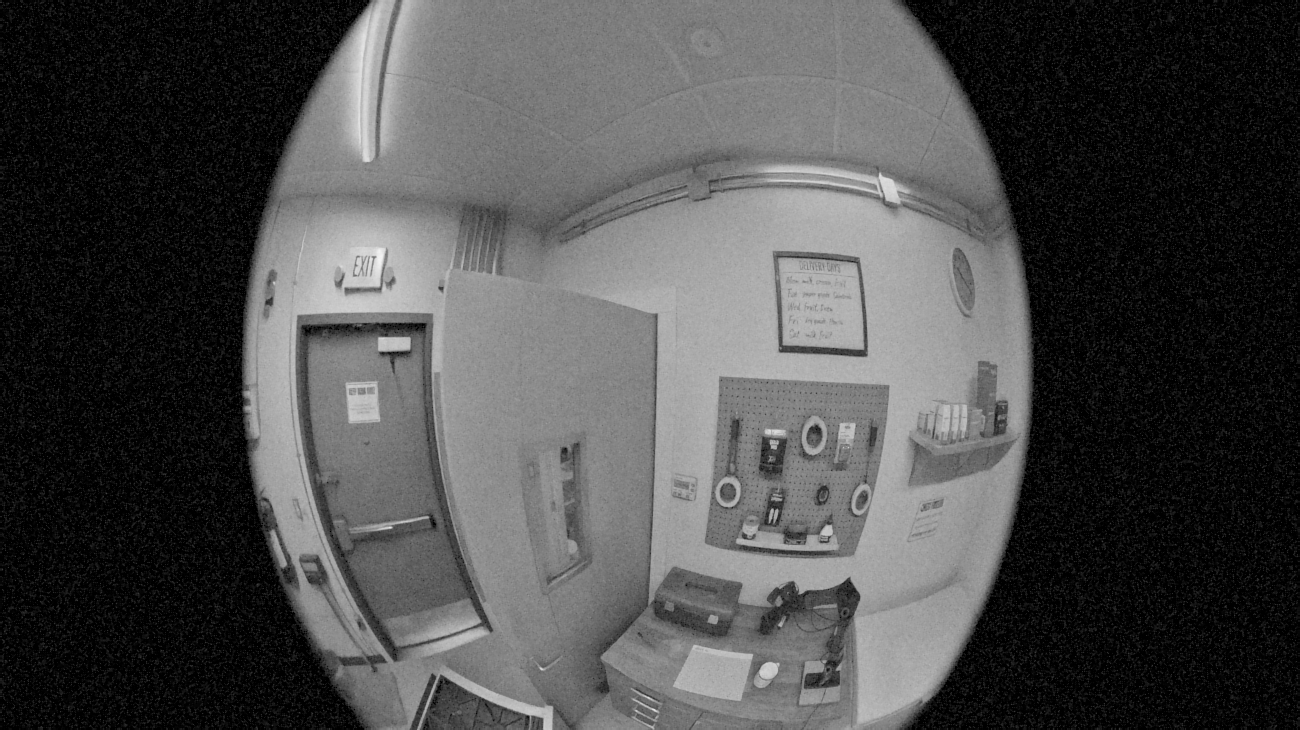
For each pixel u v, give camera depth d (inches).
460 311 16.87
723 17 8.37
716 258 39.41
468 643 32.01
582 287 57.89
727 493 37.76
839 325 27.05
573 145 34.05
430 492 39.98
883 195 16.18
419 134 14.26
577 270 59.01
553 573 27.10
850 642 11.73
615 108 26.42
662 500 45.51
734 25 8.97
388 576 18.64
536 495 68.33
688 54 15.41
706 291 40.79
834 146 19.50
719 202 38.21
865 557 19.48
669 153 37.32
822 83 10.17
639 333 41.26
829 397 27.80
